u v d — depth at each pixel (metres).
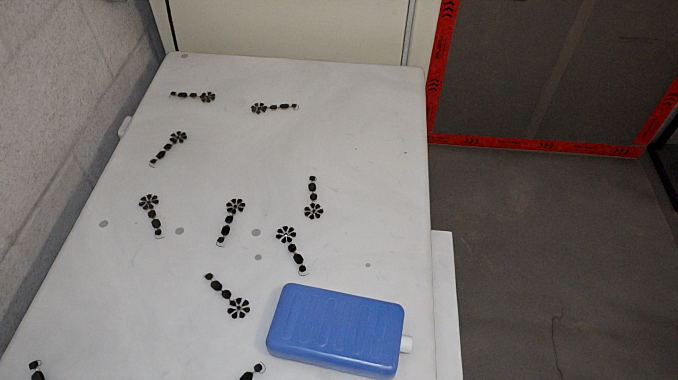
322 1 0.960
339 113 0.884
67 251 0.689
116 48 1.000
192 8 0.999
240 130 0.852
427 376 0.582
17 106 0.733
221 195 0.757
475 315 1.543
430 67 1.722
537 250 1.702
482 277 1.631
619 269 1.657
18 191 0.749
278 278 0.665
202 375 0.580
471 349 1.472
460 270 1.647
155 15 1.019
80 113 0.893
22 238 0.765
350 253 0.692
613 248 1.712
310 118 0.874
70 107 0.862
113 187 0.765
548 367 1.440
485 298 1.581
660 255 1.695
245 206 0.744
